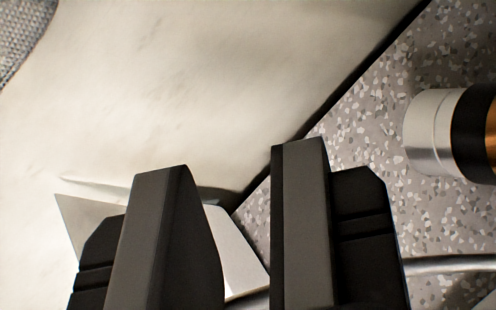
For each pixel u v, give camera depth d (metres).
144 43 0.374
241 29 0.387
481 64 0.368
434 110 0.341
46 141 0.400
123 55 0.375
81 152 0.414
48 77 0.370
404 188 0.390
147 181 0.128
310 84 0.433
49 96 0.379
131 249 0.115
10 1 0.214
